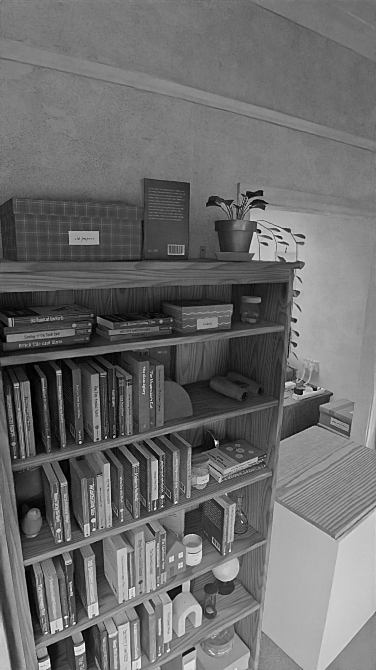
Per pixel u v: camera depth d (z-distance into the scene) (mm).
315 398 2933
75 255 858
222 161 1346
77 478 995
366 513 1574
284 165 1496
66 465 1228
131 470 1050
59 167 1072
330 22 1448
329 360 3081
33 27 962
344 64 1558
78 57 1016
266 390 1324
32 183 1044
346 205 1707
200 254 1371
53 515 954
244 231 1153
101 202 1155
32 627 1029
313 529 1505
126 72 1091
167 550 1199
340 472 1843
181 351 1373
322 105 1538
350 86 1601
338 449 2063
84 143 1093
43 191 1063
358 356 2845
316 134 1539
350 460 1952
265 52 1346
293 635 1657
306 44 1434
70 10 998
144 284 932
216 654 1509
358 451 2043
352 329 2868
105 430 977
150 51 1135
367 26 1490
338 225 2879
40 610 986
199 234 1357
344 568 1503
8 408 845
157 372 1027
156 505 1118
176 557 1214
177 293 1317
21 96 984
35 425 1049
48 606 990
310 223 3106
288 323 1221
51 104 1026
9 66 954
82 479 963
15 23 939
